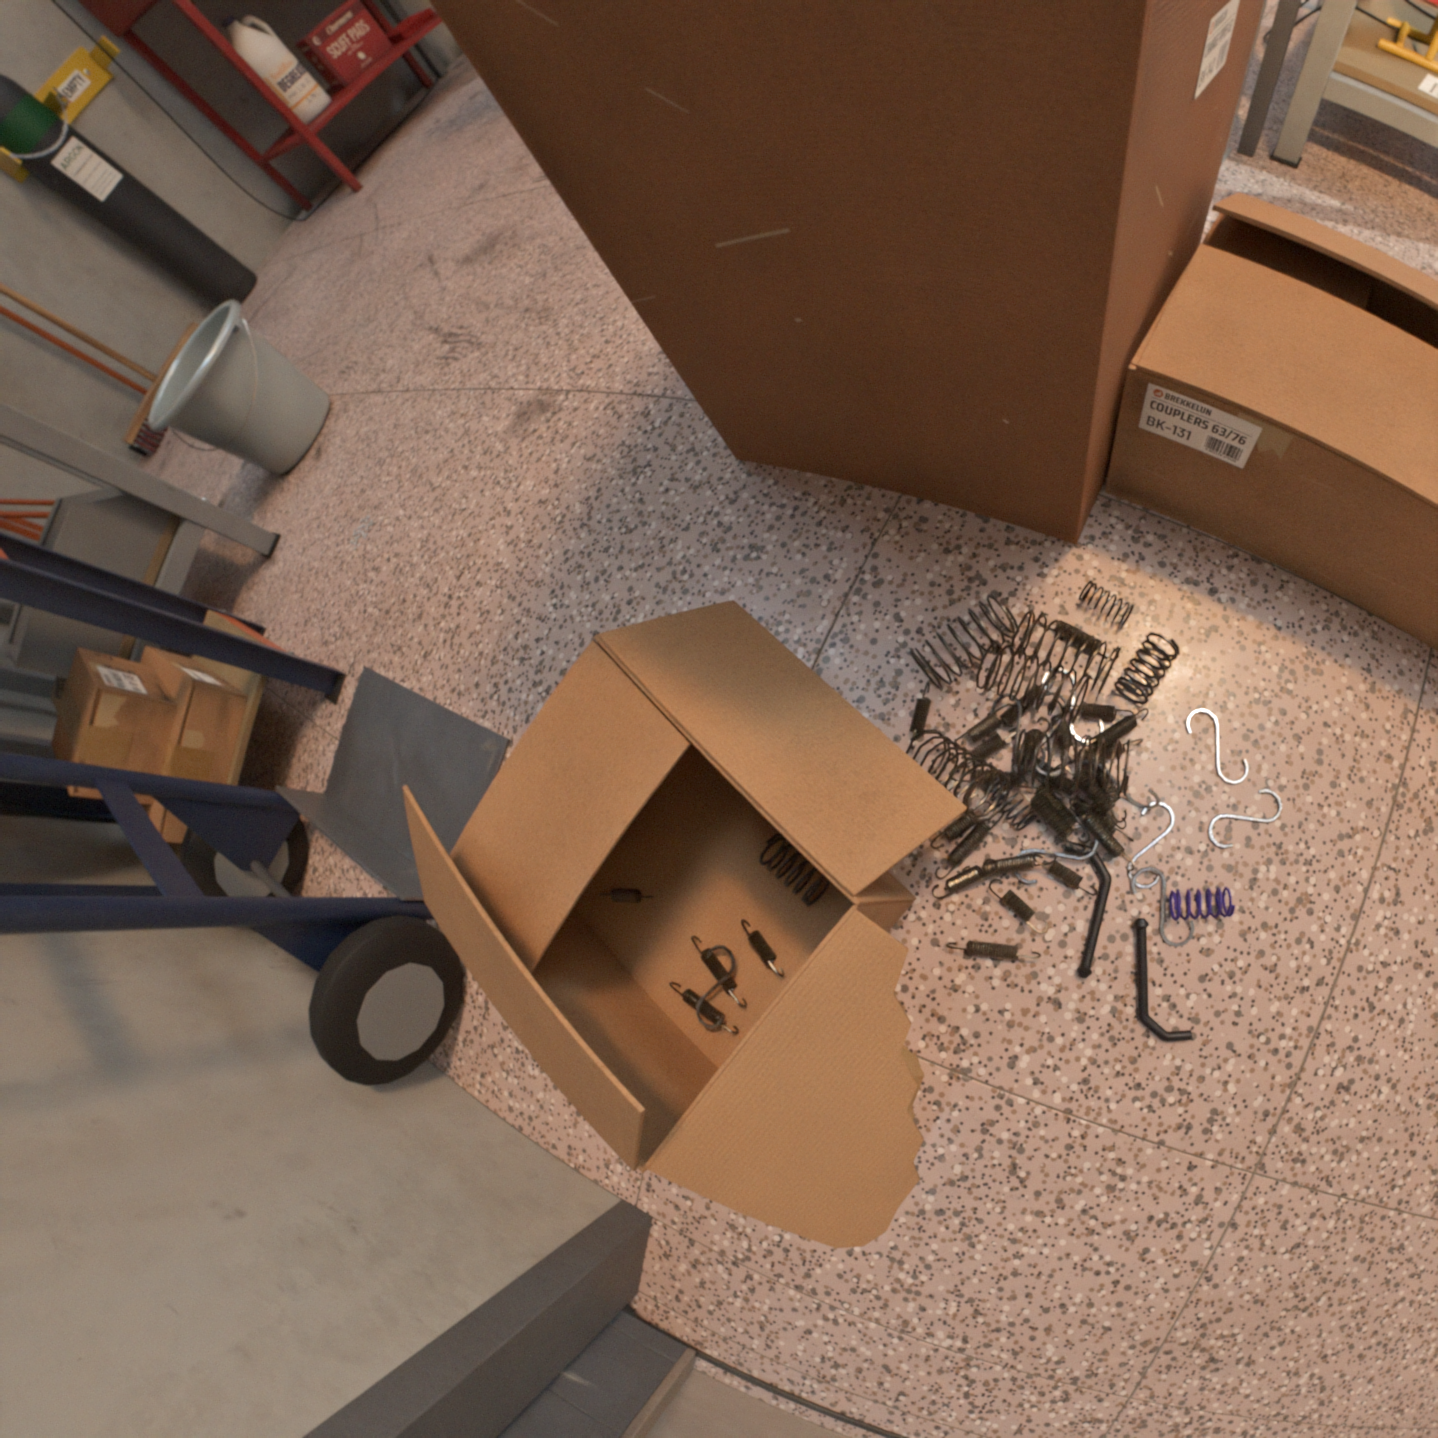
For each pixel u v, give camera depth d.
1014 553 0.561
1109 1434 0.532
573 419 0.560
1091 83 0.139
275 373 0.409
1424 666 0.565
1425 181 0.605
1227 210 0.332
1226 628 0.562
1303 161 0.598
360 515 0.551
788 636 0.555
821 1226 0.422
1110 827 0.540
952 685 0.556
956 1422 0.530
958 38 0.123
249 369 0.360
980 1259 0.538
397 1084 0.460
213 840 0.364
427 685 0.546
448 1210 0.370
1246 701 0.560
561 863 0.360
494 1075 0.533
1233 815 0.552
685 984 0.534
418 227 0.577
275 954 0.463
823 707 0.443
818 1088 0.387
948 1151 0.542
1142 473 0.513
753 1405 0.526
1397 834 0.559
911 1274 0.536
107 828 0.329
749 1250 0.534
